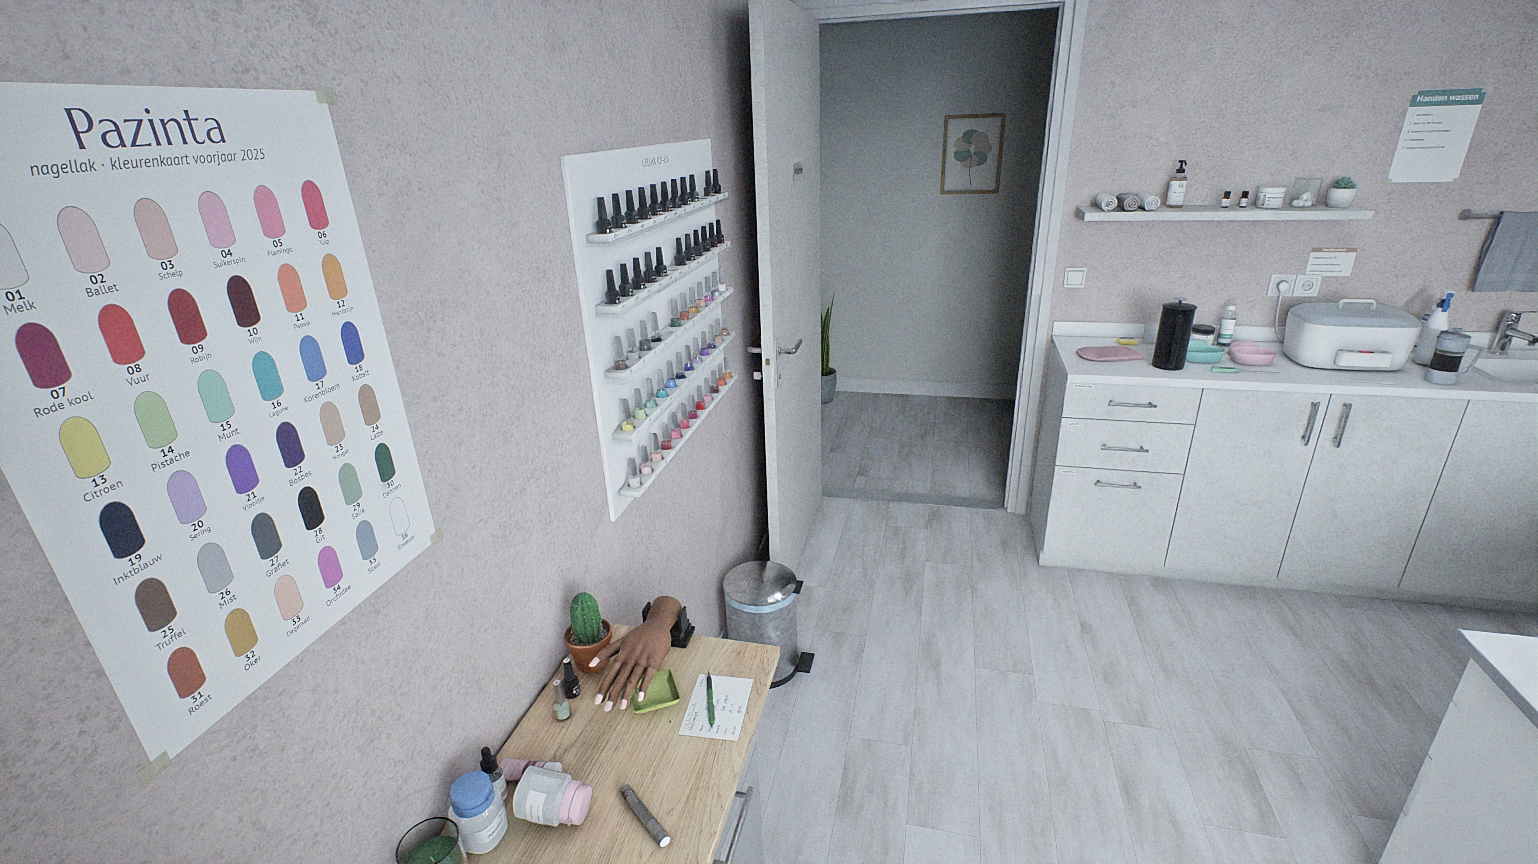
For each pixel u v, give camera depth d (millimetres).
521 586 1291
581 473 1484
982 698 2371
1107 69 2660
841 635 2683
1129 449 2654
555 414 1368
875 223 4557
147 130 646
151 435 665
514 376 1228
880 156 4394
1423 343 2542
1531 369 2567
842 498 3638
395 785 1009
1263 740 2174
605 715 1297
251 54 737
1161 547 2814
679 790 1146
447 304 1051
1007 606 2802
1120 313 2982
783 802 2040
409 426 991
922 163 4353
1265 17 2492
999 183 4276
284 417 799
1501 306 2658
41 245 575
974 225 4421
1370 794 1993
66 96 585
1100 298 2978
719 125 2207
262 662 792
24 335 568
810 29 2661
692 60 1950
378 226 915
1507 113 2439
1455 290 2673
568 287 1385
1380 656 2478
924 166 4357
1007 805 2004
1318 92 2539
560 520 1412
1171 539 2792
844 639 2662
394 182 937
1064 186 2836
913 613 2785
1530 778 1283
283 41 771
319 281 833
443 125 1019
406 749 1026
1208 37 2552
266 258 766
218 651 742
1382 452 2488
